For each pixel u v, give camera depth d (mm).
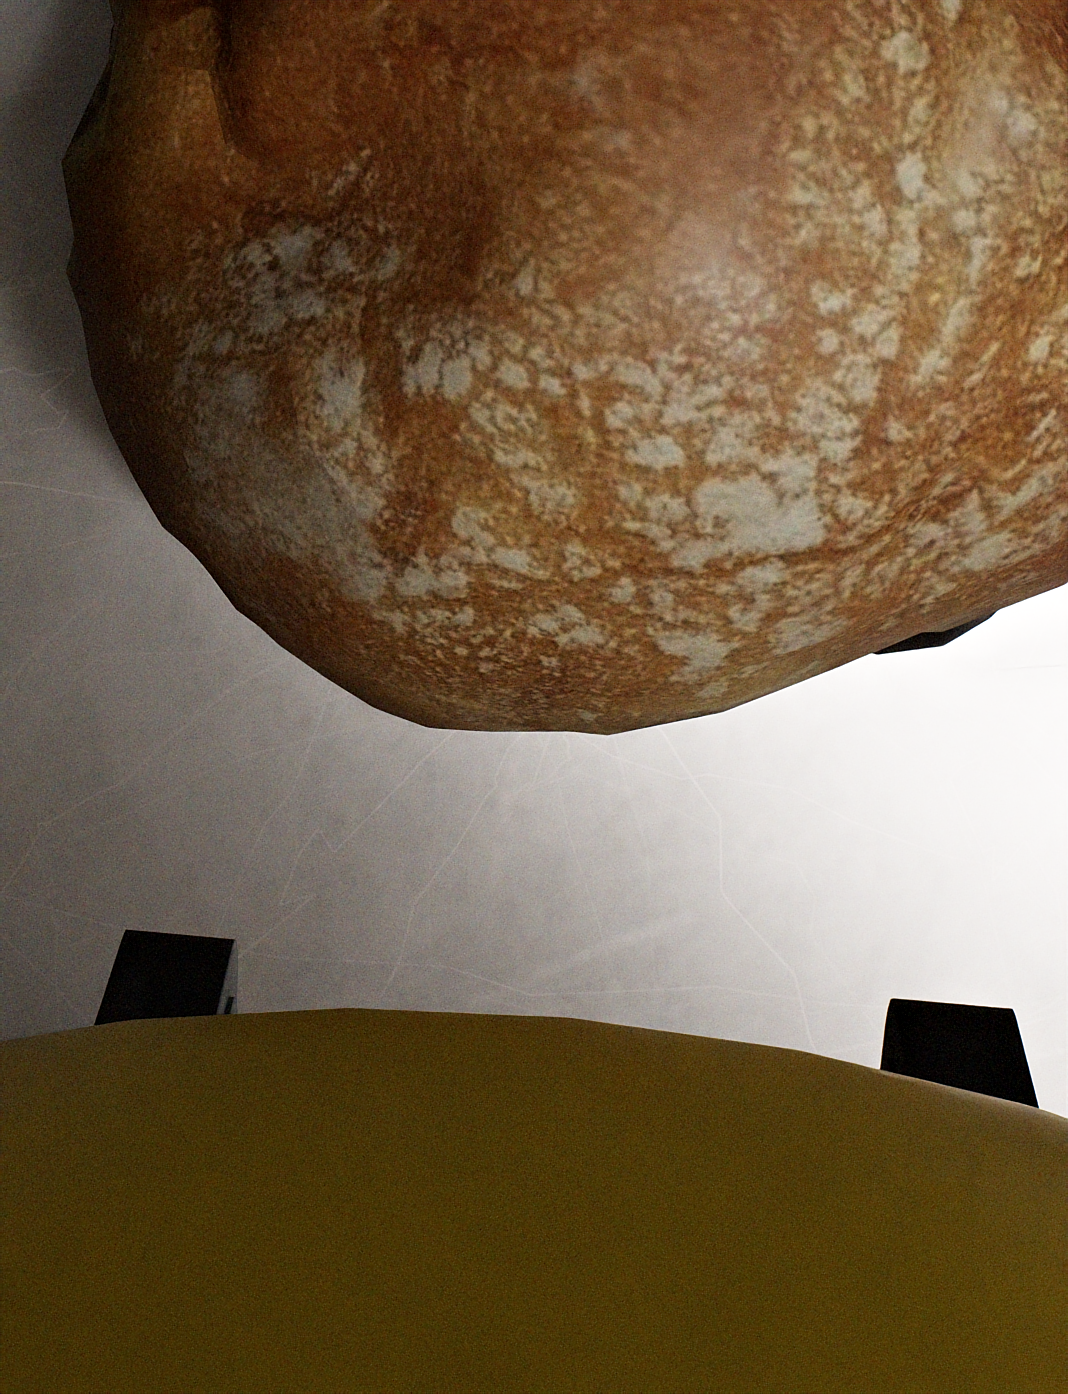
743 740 268
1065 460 215
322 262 221
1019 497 215
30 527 279
